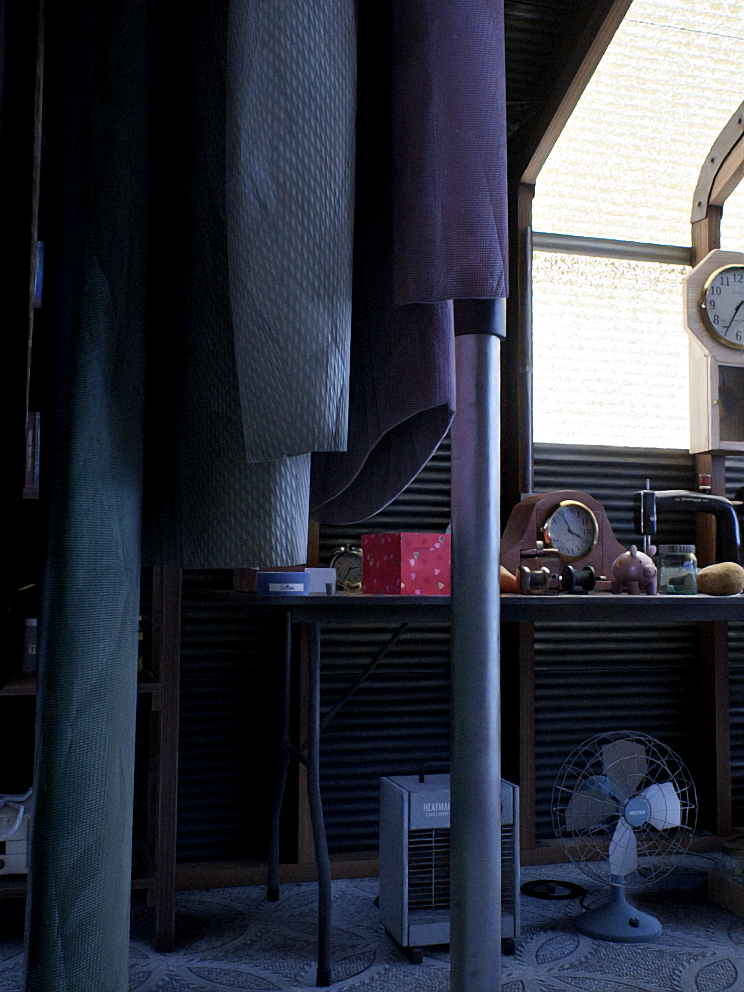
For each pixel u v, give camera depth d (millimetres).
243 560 471
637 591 2333
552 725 2998
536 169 2937
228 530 472
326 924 2010
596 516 2576
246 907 2477
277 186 423
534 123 2868
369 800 2844
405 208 445
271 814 2531
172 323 629
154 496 684
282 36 423
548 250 3100
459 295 433
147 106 485
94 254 424
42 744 384
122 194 443
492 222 435
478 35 439
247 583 2152
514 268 2992
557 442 3068
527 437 2917
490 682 657
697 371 3045
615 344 3135
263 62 423
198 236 493
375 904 2492
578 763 3011
